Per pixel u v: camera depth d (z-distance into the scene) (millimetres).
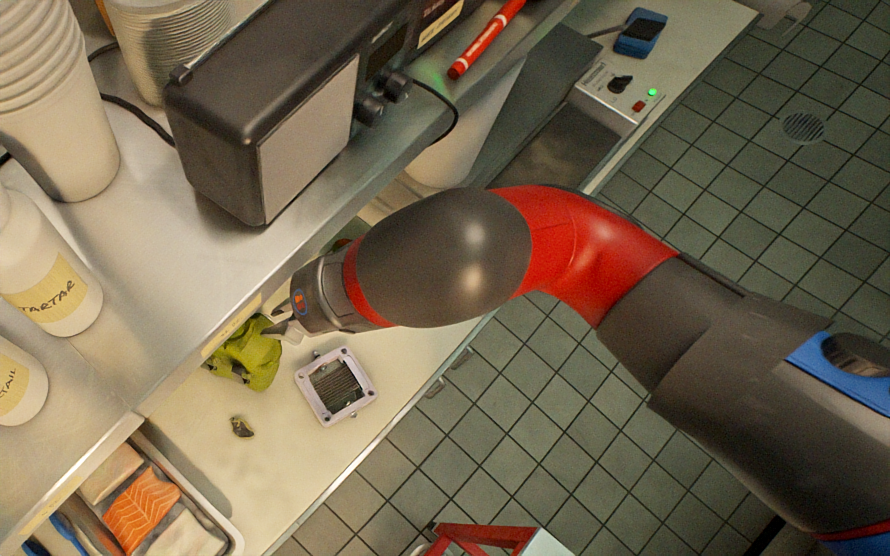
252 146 330
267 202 397
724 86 1803
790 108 1747
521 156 816
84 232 467
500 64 463
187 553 744
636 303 311
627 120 787
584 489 1548
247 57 336
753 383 259
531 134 856
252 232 444
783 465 253
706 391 278
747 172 1711
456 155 689
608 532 1506
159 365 427
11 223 307
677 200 1723
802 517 255
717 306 278
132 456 800
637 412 1576
